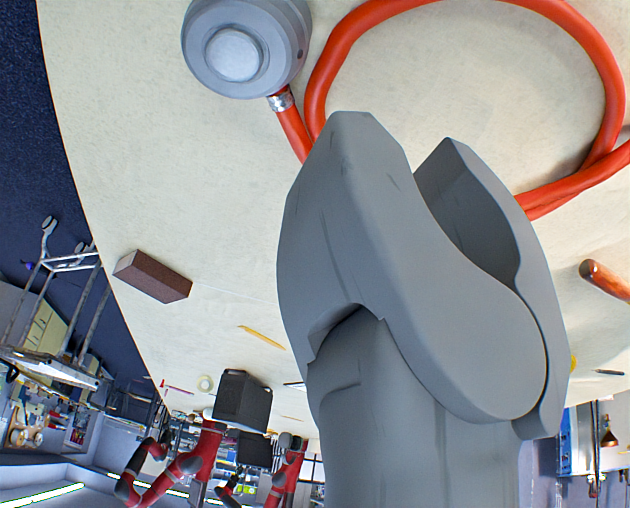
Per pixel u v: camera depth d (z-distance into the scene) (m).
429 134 0.262
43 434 4.918
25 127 1.412
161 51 0.230
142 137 0.305
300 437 2.353
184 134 0.297
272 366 0.871
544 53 0.187
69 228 2.150
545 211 0.280
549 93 0.210
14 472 3.208
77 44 0.225
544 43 0.182
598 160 0.227
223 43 0.173
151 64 0.240
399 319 0.093
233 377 0.941
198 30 0.171
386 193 0.107
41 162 1.619
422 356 0.088
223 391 0.926
